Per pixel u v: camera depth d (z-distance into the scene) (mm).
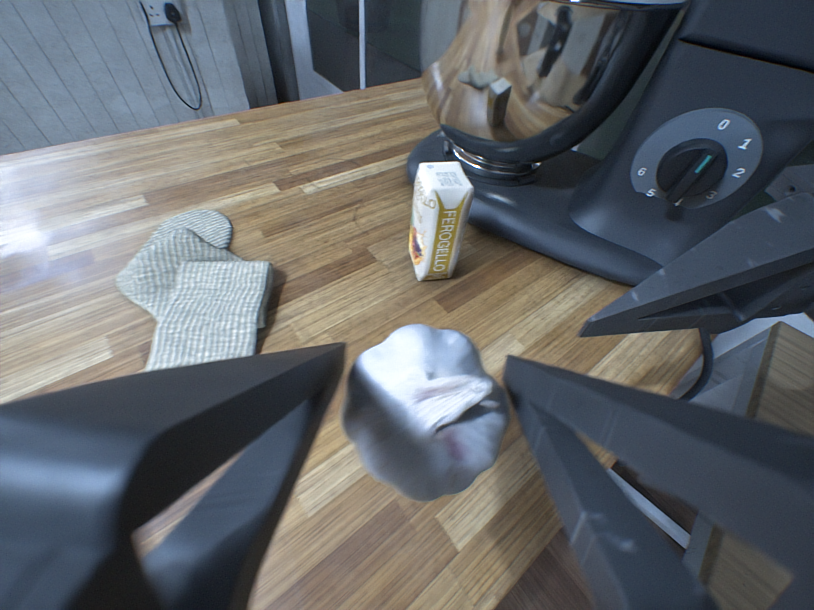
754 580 306
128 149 415
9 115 1227
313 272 317
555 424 84
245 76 2281
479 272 337
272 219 358
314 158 441
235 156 427
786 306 123
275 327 276
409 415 82
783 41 213
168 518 191
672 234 308
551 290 330
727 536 326
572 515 70
